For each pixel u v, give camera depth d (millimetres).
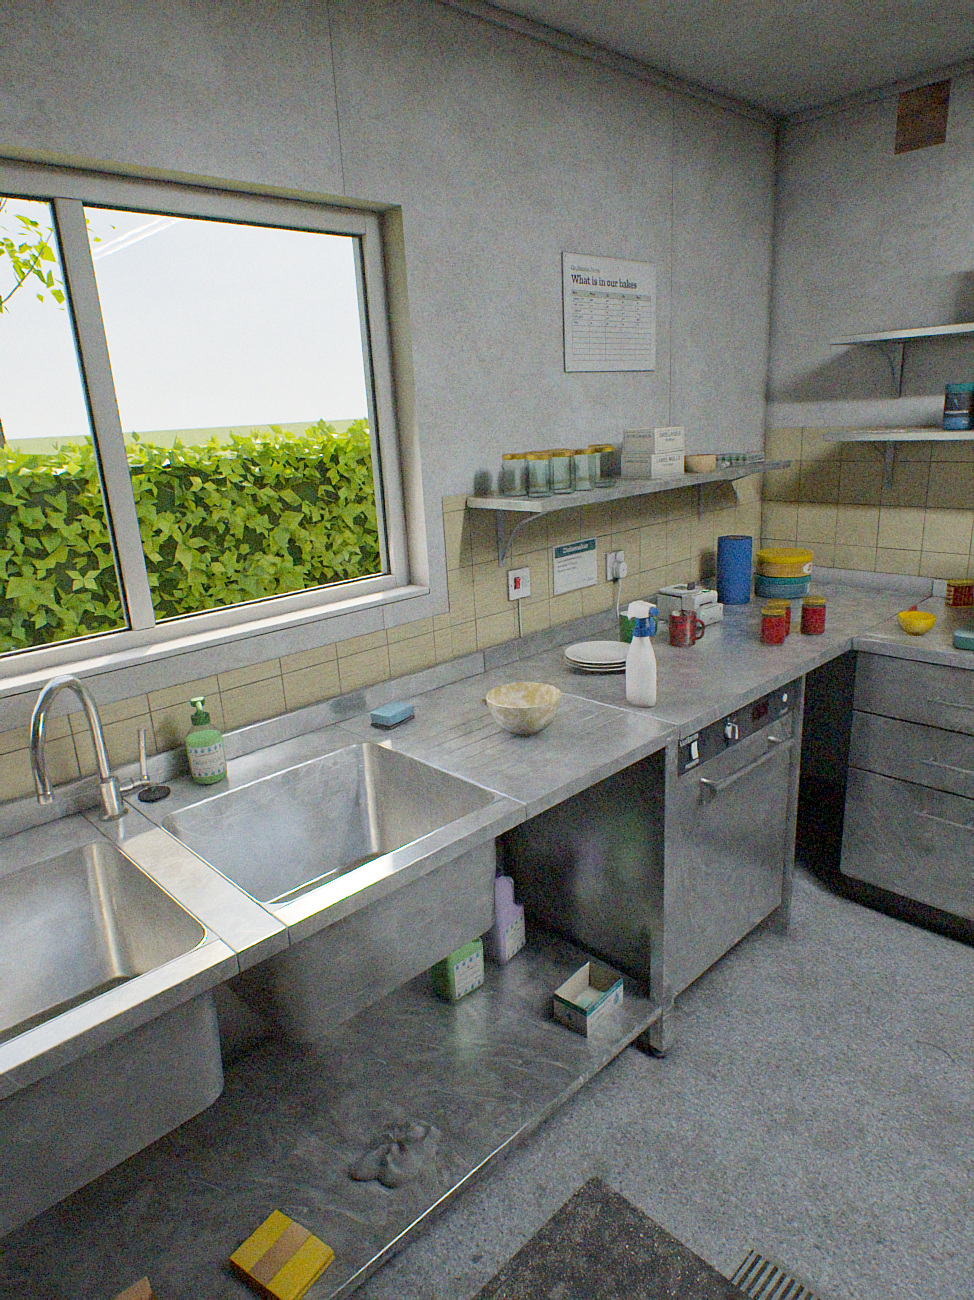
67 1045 989
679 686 2078
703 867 2109
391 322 1976
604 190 2301
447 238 1960
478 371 2098
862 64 2393
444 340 2006
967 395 2456
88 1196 1602
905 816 2432
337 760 1797
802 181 2824
